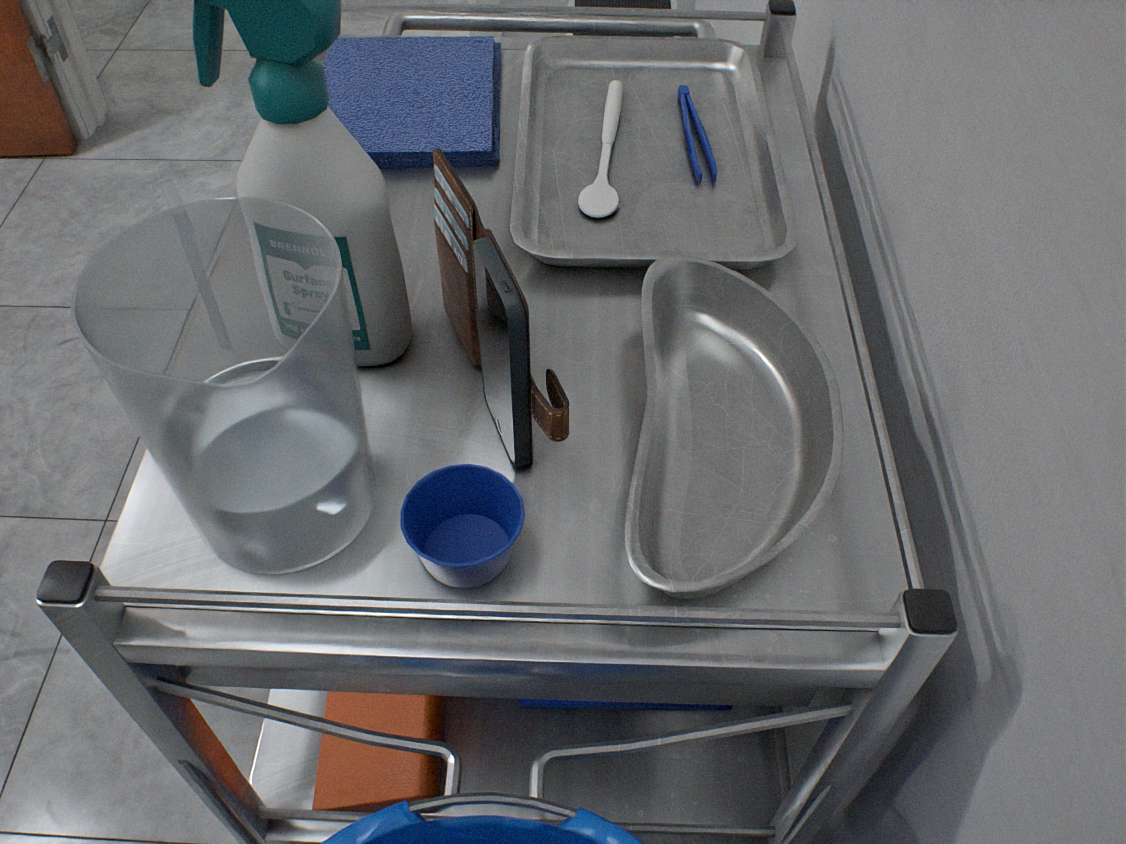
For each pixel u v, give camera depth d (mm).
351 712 783
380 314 571
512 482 549
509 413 521
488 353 534
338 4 448
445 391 593
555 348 618
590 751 510
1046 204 453
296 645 482
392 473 552
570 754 509
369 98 781
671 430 565
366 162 517
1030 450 464
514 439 528
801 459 553
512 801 489
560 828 485
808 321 637
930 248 607
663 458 549
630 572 511
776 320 594
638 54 839
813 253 682
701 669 480
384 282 558
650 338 572
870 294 732
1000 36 507
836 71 846
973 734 517
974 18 542
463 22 916
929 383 603
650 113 794
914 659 463
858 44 778
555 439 499
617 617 457
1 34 1965
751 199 720
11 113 2109
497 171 740
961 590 542
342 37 873
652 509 521
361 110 770
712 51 836
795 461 555
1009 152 494
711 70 839
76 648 483
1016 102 487
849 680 485
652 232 693
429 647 482
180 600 459
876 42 729
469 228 519
